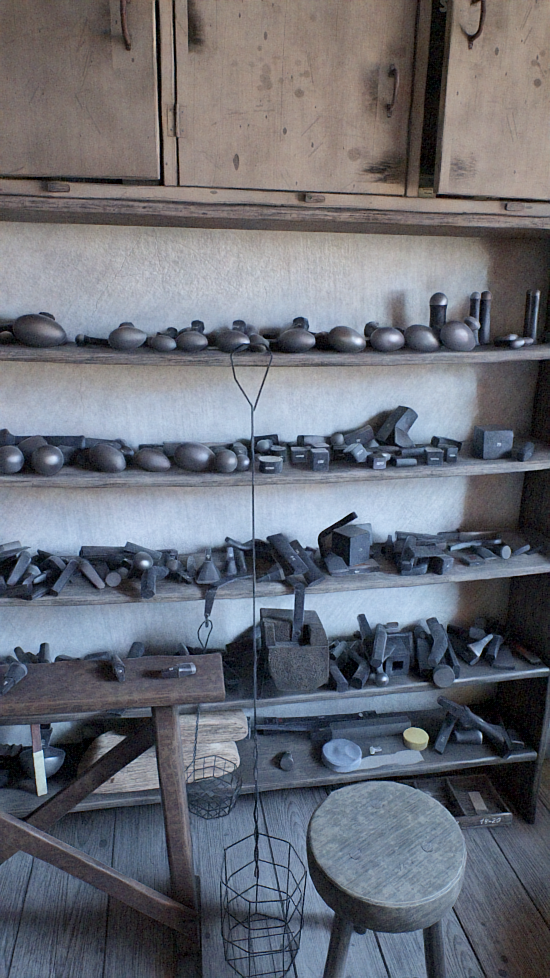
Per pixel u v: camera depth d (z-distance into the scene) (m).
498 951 1.560
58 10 1.135
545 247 1.712
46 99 1.173
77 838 1.856
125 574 1.624
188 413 1.675
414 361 1.474
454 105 1.272
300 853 1.820
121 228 1.527
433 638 1.839
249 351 1.499
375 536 1.865
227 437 1.710
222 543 1.792
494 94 1.292
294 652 1.581
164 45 1.222
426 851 1.316
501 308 1.738
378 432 1.723
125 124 1.184
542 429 1.785
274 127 1.292
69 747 1.854
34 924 1.606
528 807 1.922
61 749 1.845
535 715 1.867
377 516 1.848
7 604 1.473
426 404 1.778
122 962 1.519
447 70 1.251
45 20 1.139
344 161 1.331
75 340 1.446
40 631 1.774
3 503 1.660
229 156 1.293
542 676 1.789
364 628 1.791
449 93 1.262
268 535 1.808
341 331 1.477
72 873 1.374
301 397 1.714
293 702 1.676
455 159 1.302
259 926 1.610
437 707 2.072
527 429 1.851
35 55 1.154
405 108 1.323
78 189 1.264
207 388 1.666
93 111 1.178
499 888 1.724
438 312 1.618
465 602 1.979
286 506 1.793
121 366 1.615
